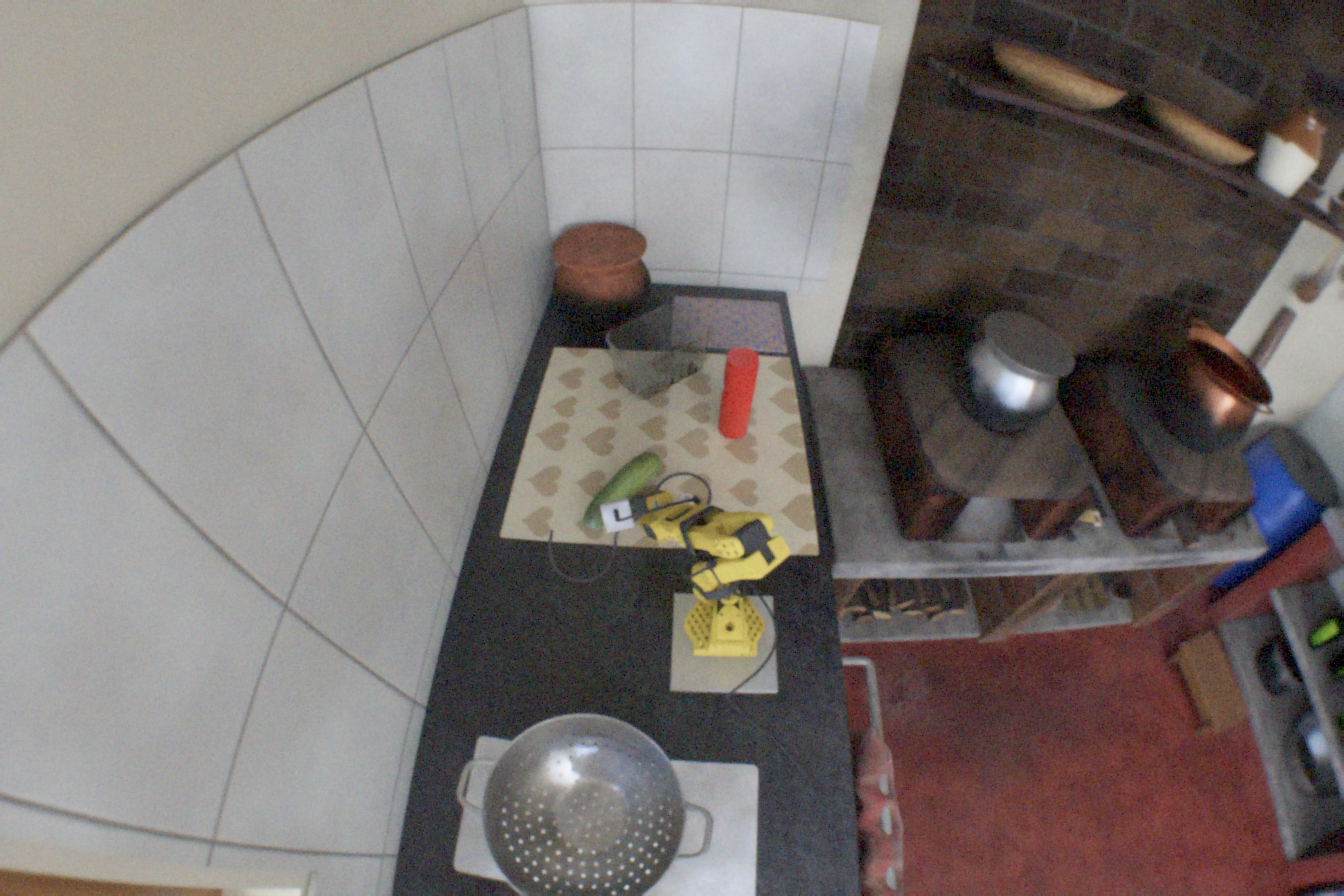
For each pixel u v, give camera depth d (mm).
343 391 460
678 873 523
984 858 1142
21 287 145
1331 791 948
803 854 541
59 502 173
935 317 1318
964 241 1141
